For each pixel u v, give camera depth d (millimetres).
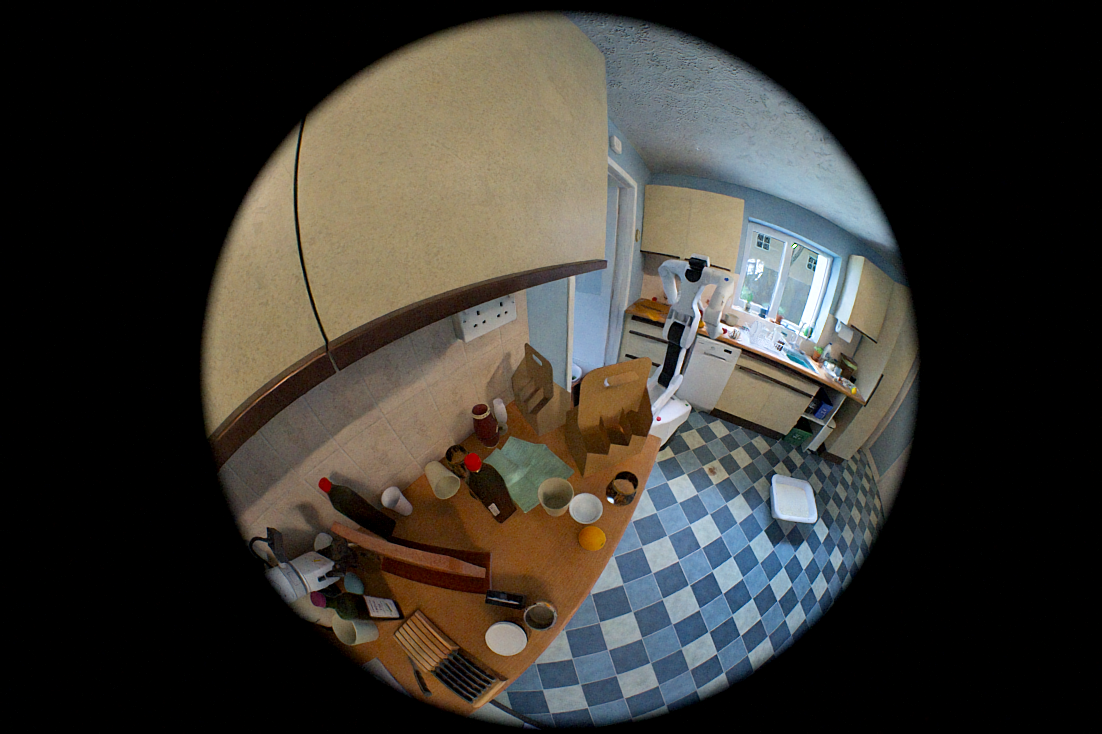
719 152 734
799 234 958
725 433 1752
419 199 141
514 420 808
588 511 505
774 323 1560
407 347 447
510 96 130
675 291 1374
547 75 131
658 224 1614
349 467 348
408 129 85
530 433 757
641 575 866
